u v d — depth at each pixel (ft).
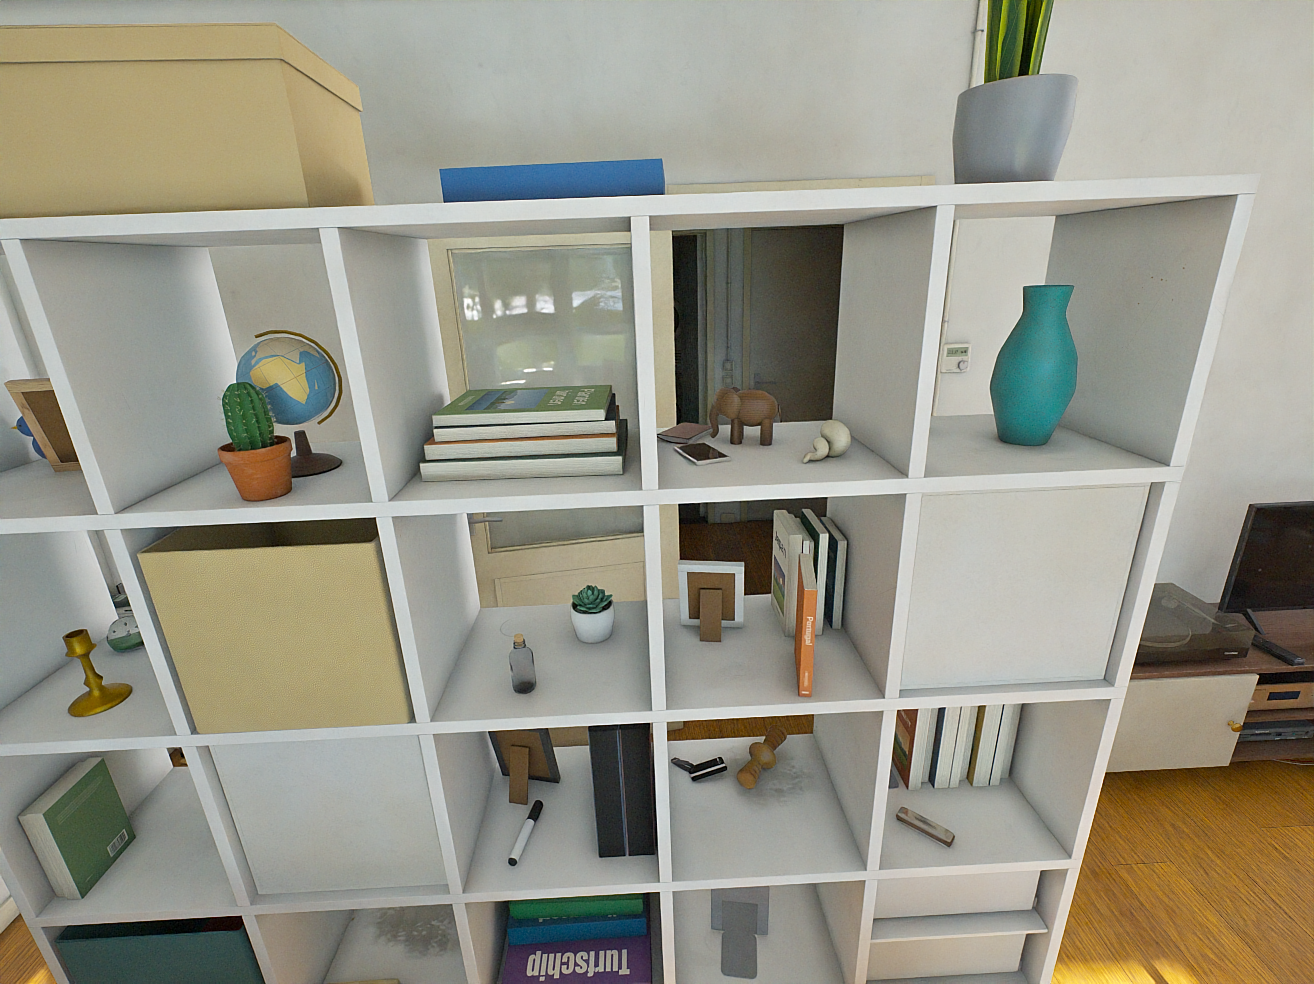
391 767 3.396
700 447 3.392
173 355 3.196
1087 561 3.113
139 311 2.988
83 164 2.469
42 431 3.341
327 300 6.811
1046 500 2.996
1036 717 3.966
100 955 3.689
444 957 4.479
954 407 7.440
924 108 6.383
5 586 3.497
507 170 2.665
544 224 2.719
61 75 2.370
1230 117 6.503
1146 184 2.480
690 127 6.372
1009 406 3.218
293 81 2.509
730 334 14.018
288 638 3.025
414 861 3.625
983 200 2.480
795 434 3.657
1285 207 6.814
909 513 2.920
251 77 2.422
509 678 3.549
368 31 6.012
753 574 12.890
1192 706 6.903
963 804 4.094
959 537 3.046
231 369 3.650
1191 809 7.140
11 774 3.483
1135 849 6.691
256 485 2.845
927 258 2.582
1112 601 3.195
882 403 3.123
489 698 3.389
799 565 3.414
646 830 3.751
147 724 3.289
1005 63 2.789
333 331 6.921
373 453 2.741
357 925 4.723
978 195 2.473
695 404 15.452
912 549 2.983
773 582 4.098
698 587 3.830
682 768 4.462
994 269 6.930
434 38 6.048
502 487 2.949
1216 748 7.113
